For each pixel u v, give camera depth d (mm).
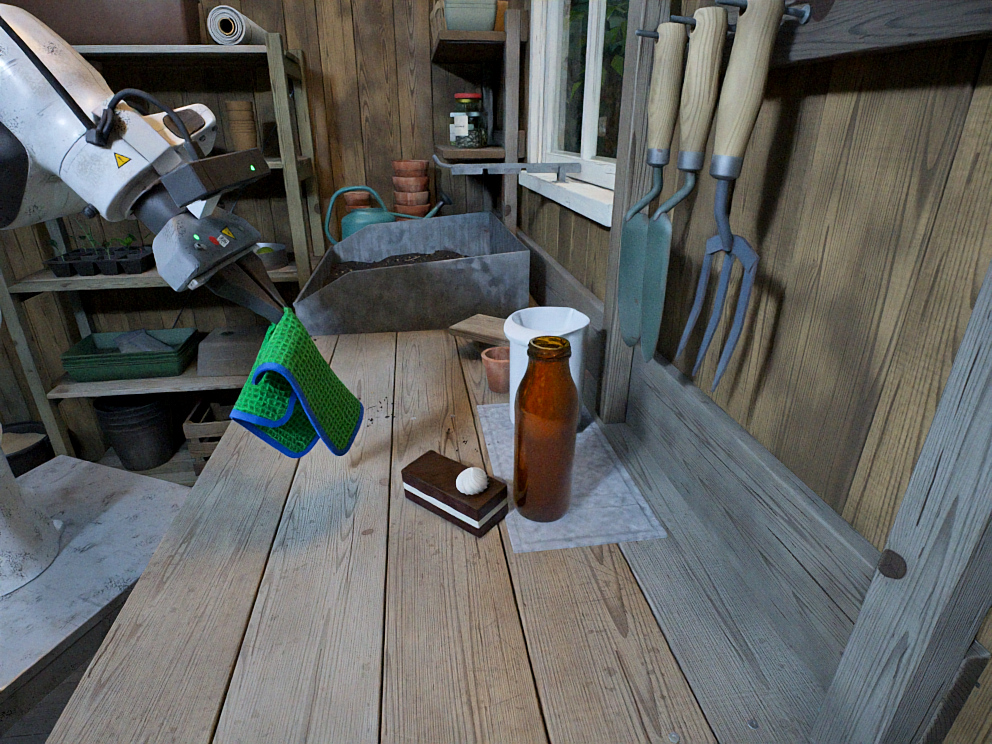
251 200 1997
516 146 1529
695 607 515
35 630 639
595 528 613
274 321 536
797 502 458
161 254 465
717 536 590
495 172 1131
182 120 481
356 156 1988
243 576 549
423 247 1750
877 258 389
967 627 300
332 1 1785
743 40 379
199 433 1954
